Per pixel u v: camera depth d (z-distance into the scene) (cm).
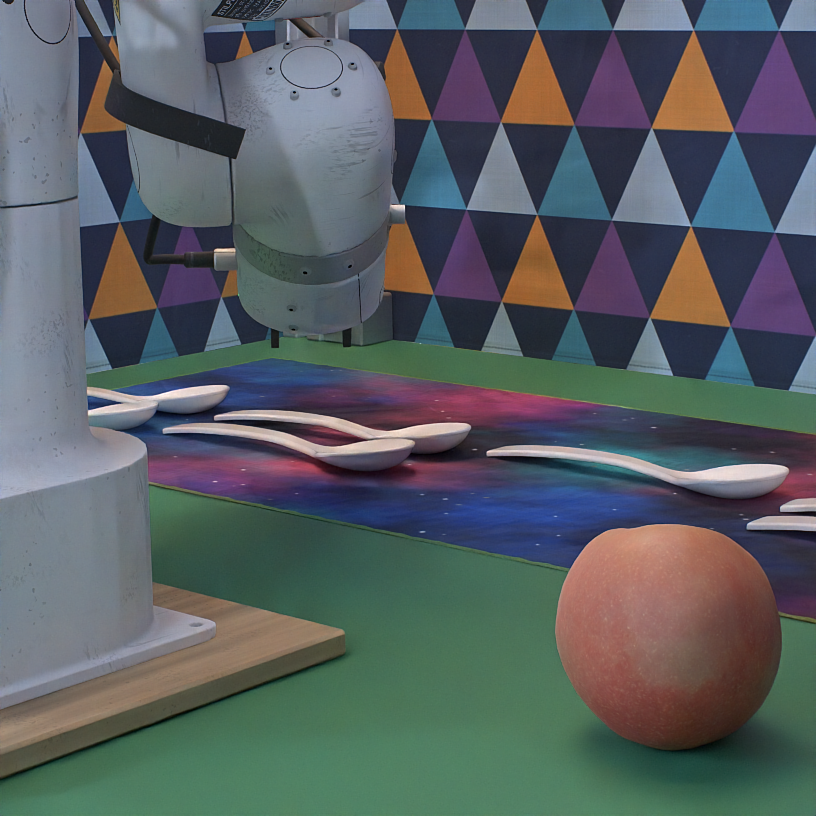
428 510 106.7
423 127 153.5
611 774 71.1
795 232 134.8
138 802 69.2
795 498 108.1
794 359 136.3
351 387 139.6
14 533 74.9
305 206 98.0
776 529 100.8
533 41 145.9
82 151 143.7
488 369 145.9
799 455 117.9
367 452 112.9
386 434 121.9
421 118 153.5
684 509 106.2
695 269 140.2
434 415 130.2
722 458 117.4
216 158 95.6
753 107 135.4
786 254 135.5
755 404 132.7
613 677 70.8
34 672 76.4
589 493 109.8
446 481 112.8
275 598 92.1
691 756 72.7
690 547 71.0
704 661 69.8
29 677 76.3
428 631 87.1
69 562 77.1
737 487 106.0
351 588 93.4
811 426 125.9
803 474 113.4
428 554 98.8
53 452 78.6
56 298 78.1
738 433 123.8
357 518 105.3
